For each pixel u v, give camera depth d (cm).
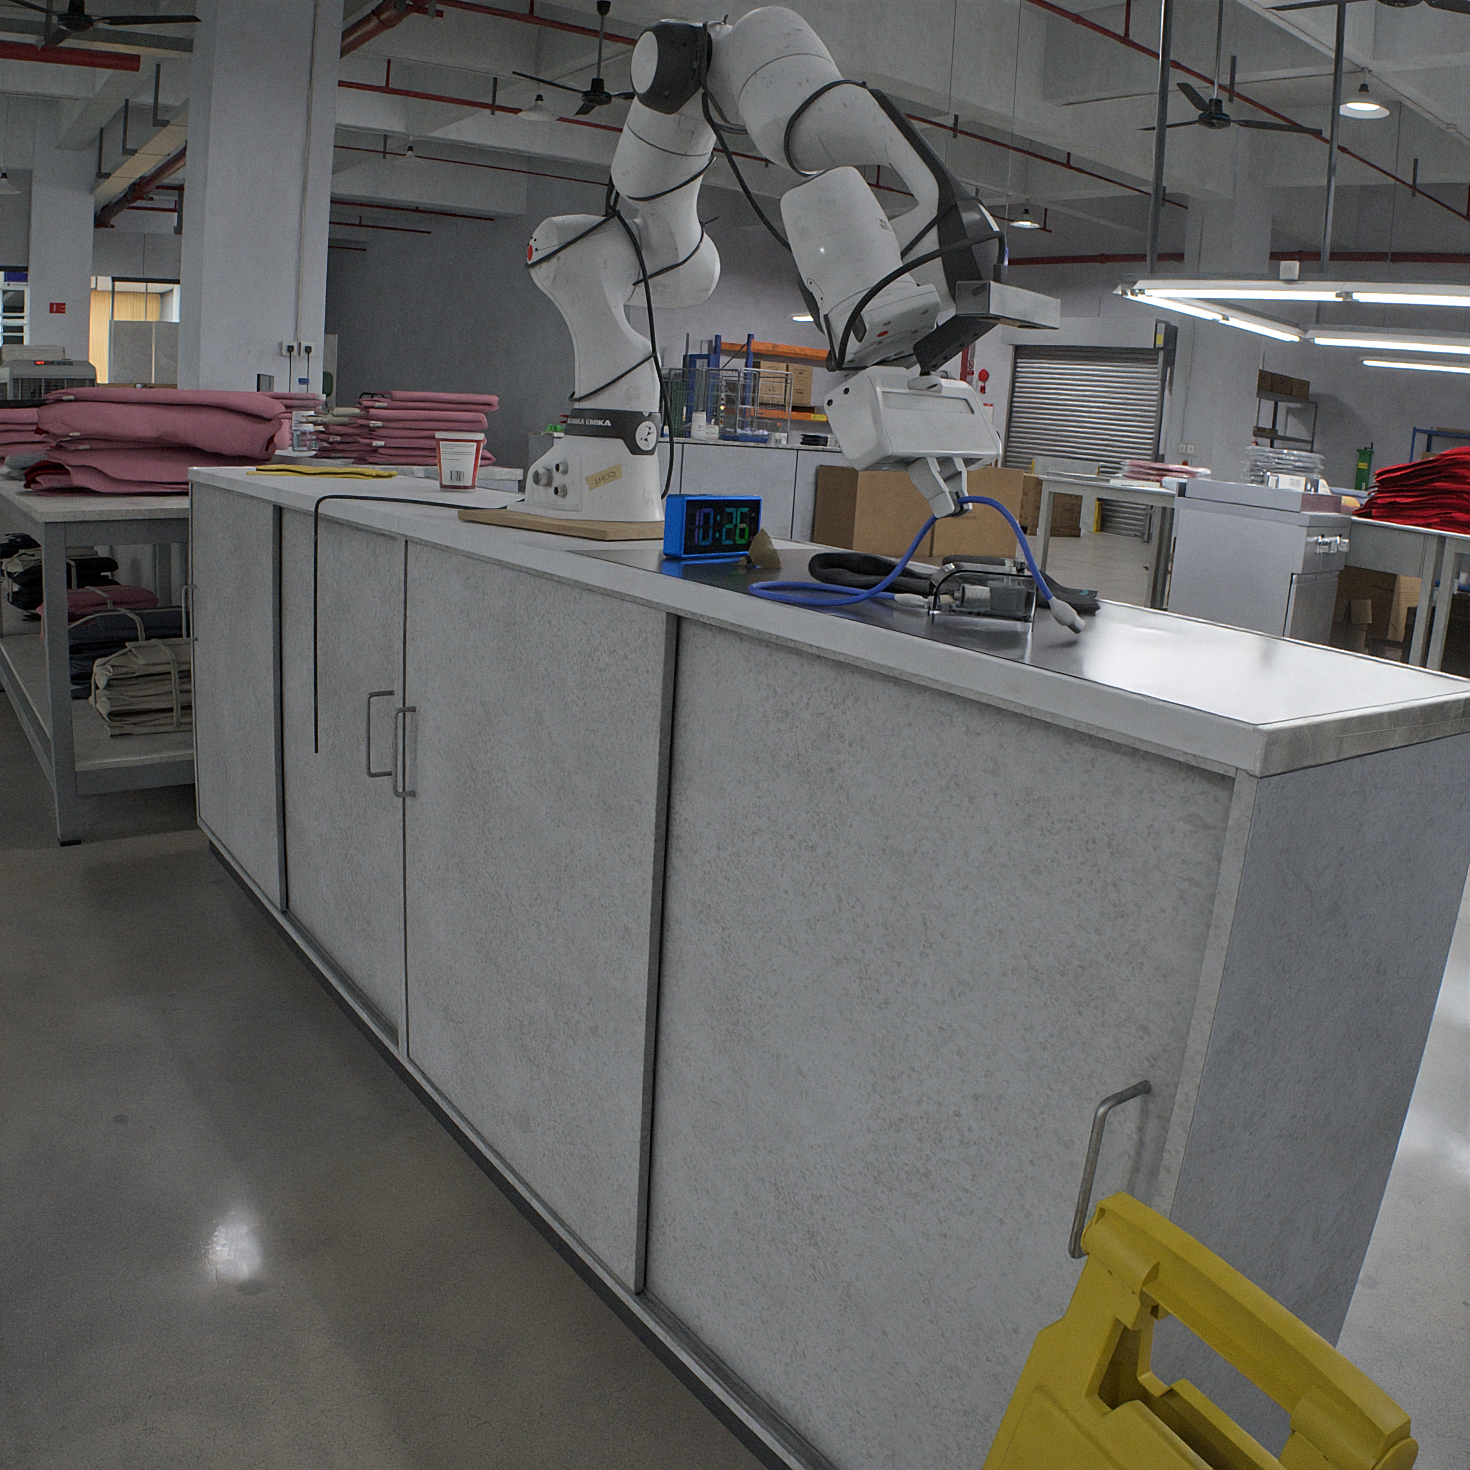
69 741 283.3
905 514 1114.2
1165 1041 82.0
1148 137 1116.6
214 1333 137.8
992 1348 97.4
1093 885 85.9
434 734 169.0
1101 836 85.0
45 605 273.6
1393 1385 139.2
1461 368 1057.5
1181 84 656.3
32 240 1352.8
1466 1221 173.9
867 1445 111.6
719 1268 129.0
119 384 1243.4
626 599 126.2
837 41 888.1
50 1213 154.9
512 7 1034.2
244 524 237.1
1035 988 91.0
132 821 309.7
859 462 98.0
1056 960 89.2
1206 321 1261.0
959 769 95.2
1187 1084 78.1
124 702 308.5
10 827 297.0
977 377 1891.4
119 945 238.6
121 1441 118.9
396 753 173.4
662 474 1023.3
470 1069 171.2
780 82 116.4
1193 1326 64.1
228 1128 181.2
